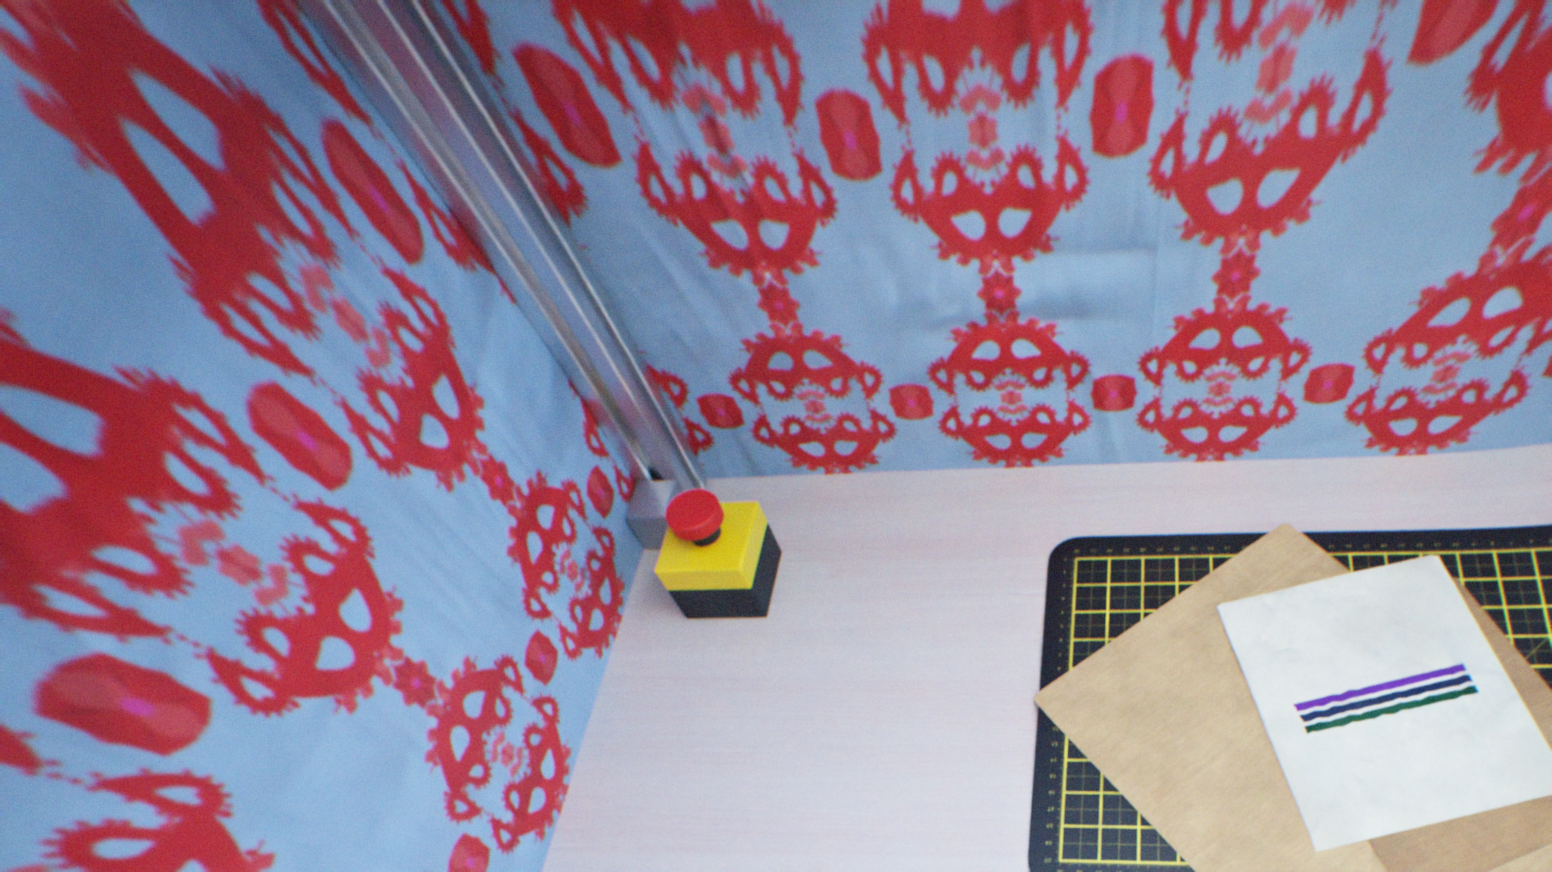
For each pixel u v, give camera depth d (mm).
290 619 417
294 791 415
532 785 570
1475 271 540
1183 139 486
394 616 463
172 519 389
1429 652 570
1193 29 459
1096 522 656
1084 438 658
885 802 576
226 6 464
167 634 382
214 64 451
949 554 659
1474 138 494
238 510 406
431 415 493
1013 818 561
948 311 572
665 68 493
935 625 632
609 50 494
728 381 633
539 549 571
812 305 576
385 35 485
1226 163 493
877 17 464
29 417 370
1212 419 634
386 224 493
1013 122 484
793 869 563
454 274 523
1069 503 667
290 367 435
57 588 364
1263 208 509
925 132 490
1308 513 638
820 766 593
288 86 473
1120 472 674
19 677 355
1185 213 512
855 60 475
